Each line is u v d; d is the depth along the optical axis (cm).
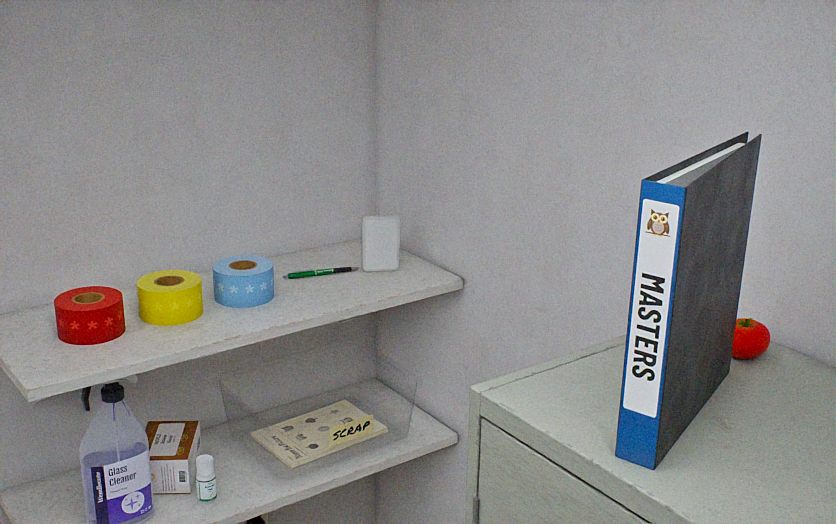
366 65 191.6
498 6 161.9
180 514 167.5
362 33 189.0
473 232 178.7
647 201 93.6
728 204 105.3
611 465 102.1
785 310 129.5
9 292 164.0
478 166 173.9
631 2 139.9
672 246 93.3
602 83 147.1
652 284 95.7
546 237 163.4
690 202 93.1
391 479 219.0
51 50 156.8
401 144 191.2
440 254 188.0
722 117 131.4
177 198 176.7
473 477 120.8
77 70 160.0
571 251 159.4
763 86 125.6
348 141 194.2
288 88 183.2
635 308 97.5
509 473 115.0
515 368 176.6
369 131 196.4
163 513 167.7
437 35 175.9
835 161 119.8
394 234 182.9
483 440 117.8
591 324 158.9
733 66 128.6
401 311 202.6
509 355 177.3
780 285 129.3
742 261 116.1
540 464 110.1
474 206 177.0
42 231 164.3
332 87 188.6
